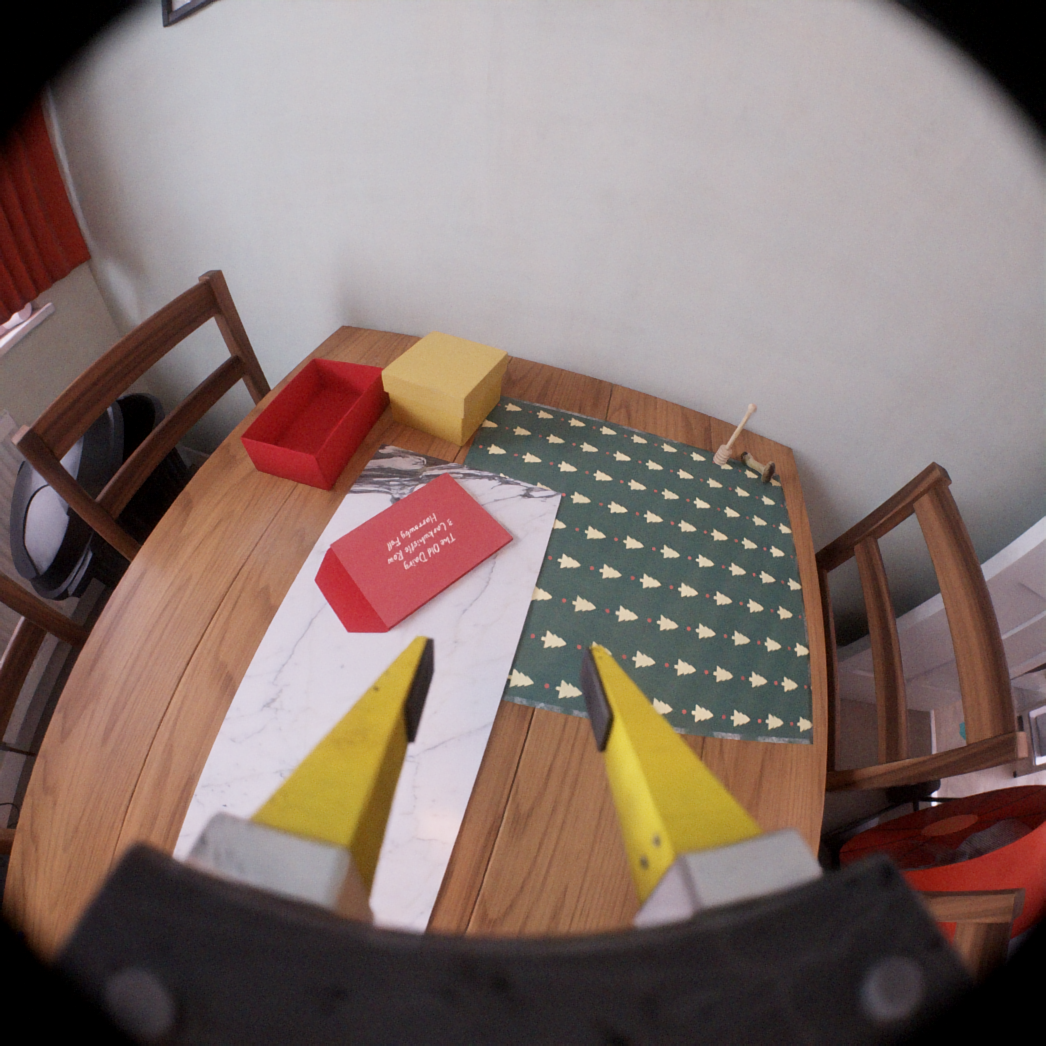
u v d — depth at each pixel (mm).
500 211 451
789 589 433
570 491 476
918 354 389
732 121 273
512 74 288
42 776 177
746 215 363
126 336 343
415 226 490
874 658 412
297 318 675
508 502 454
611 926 225
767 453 575
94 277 616
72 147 272
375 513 425
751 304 456
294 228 511
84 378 299
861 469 589
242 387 889
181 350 817
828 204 305
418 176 423
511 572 405
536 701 337
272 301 648
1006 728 182
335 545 391
